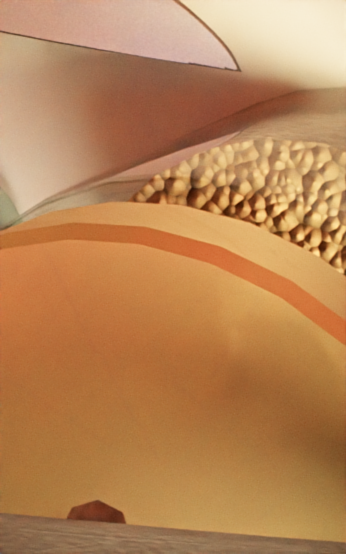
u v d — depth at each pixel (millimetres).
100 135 231
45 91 233
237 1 215
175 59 211
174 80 223
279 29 214
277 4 213
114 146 231
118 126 229
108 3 213
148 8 211
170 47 211
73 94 231
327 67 213
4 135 238
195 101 223
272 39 215
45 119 234
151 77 225
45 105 234
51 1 216
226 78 220
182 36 210
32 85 234
